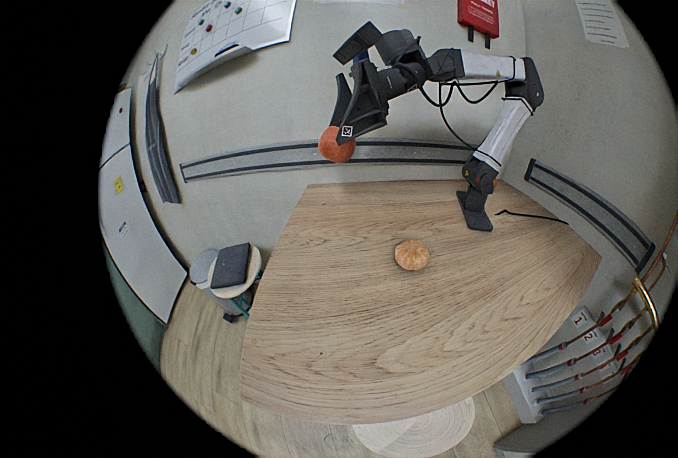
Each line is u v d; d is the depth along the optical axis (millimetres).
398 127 503
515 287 209
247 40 212
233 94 301
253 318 132
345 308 184
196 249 527
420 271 252
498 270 247
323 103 414
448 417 117
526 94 250
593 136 240
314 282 213
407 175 602
